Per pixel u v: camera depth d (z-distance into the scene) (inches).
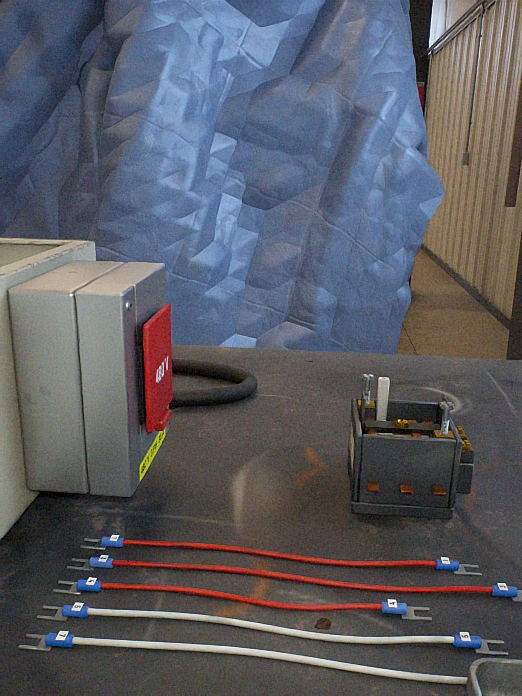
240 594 13.96
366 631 12.96
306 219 81.32
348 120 78.28
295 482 18.78
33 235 81.09
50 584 14.13
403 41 81.56
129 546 15.56
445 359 30.60
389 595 14.04
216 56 76.29
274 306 82.97
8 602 13.54
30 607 13.41
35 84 74.15
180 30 71.77
